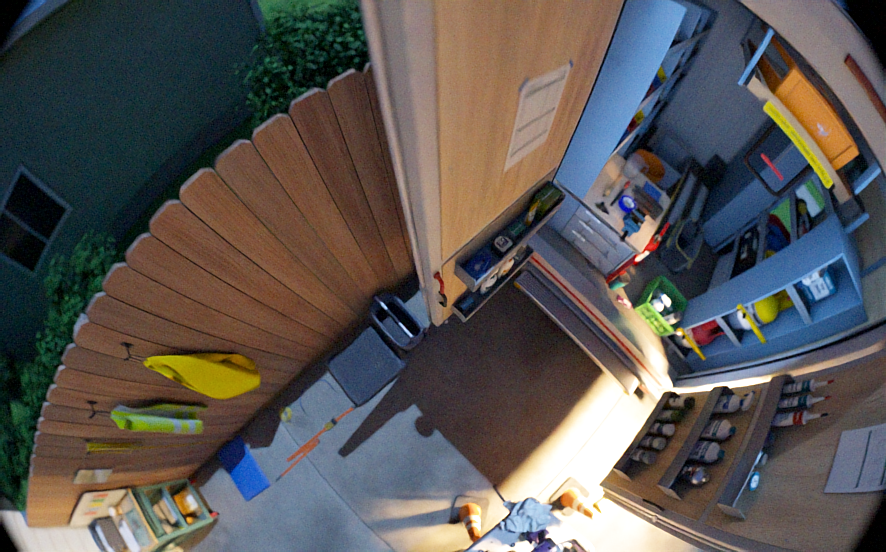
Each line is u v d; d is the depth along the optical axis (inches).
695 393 46.85
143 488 43.86
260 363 62.56
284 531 64.99
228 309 42.73
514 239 44.75
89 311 19.38
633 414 76.55
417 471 74.03
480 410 80.22
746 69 16.67
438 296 47.93
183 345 38.19
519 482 71.67
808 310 24.05
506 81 17.40
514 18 12.61
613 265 66.07
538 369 83.90
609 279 68.26
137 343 29.06
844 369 10.80
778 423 18.89
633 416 76.30
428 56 11.97
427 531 66.77
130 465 38.17
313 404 81.40
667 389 61.82
